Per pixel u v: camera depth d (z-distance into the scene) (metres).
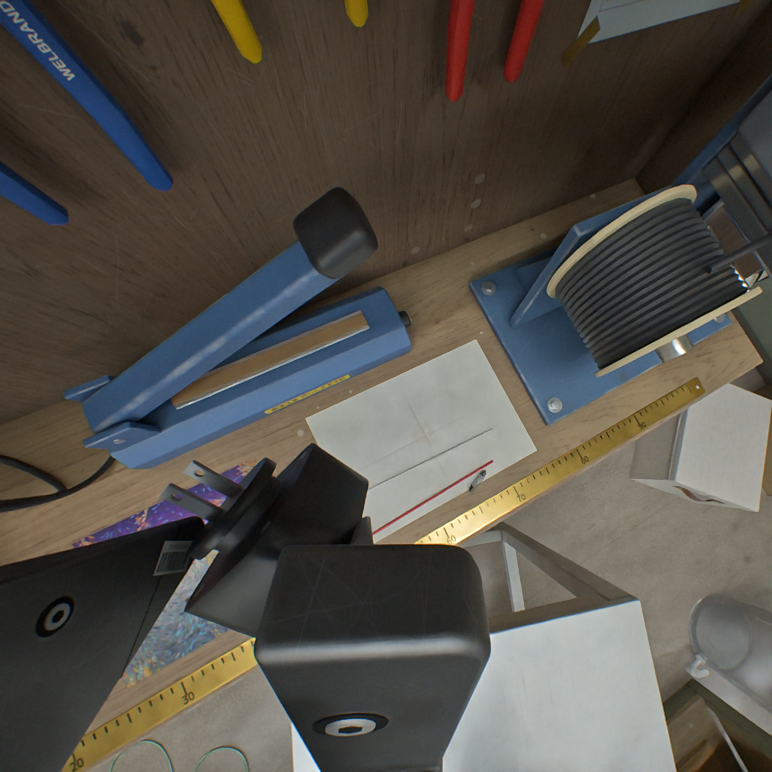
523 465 0.434
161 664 0.341
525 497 0.425
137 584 0.102
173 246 0.270
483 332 0.460
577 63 0.298
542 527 1.219
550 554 0.732
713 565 1.285
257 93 0.206
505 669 0.433
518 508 0.423
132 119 0.189
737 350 0.515
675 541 1.281
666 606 1.230
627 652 0.459
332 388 0.417
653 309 0.250
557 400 0.437
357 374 0.417
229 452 0.387
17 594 0.071
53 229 0.219
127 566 0.097
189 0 0.161
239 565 0.103
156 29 0.164
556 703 0.434
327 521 0.117
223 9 0.153
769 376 1.447
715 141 0.252
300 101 0.221
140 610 0.104
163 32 0.166
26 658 0.073
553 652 0.445
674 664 1.196
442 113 0.278
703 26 0.329
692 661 1.207
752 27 0.360
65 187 0.202
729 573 1.288
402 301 0.452
